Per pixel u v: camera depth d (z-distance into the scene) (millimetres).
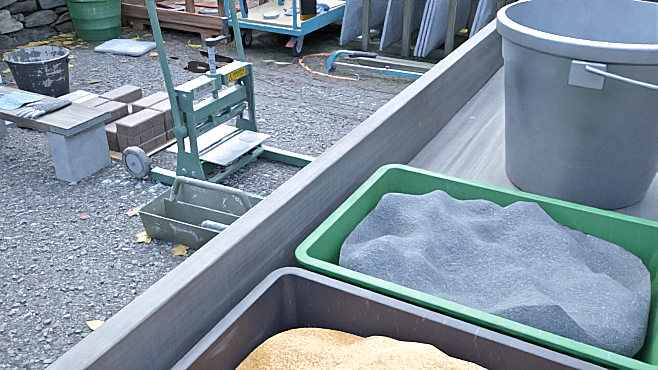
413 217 573
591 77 583
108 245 2164
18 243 2175
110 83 3689
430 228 562
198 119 2414
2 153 2825
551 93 627
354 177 636
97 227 2268
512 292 479
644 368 391
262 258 502
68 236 2215
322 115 3247
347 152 605
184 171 2476
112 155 2768
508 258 519
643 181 671
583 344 409
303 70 3910
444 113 876
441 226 557
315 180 556
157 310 396
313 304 478
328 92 3562
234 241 462
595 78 582
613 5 746
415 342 443
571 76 592
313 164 578
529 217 564
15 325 1799
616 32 752
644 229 545
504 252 525
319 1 4688
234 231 475
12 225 2280
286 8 4494
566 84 609
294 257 554
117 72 3874
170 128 2903
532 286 468
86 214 2339
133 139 2707
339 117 3211
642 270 518
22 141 2943
